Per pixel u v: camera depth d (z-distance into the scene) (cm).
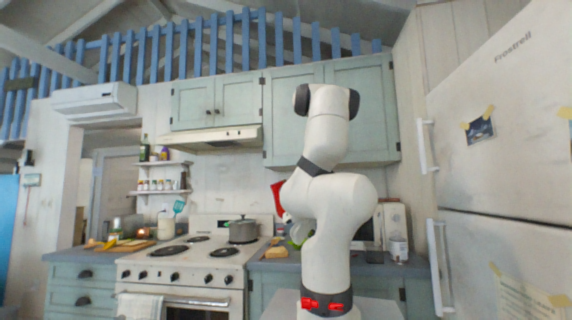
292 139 130.4
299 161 47.4
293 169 152.6
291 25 250.3
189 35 421.9
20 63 291.3
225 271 95.2
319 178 42.8
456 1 90.2
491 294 51.6
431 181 86.0
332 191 37.8
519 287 43.9
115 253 116.0
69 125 207.2
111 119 198.2
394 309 54.8
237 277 93.9
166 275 100.3
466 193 59.0
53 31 317.5
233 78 142.3
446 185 68.3
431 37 90.3
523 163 41.9
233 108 140.5
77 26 317.2
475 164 55.0
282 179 158.6
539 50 38.0
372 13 197.4
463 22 88.6
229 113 140.7
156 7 337.2
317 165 46.9
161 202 178.0
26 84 275.9
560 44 34.7
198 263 96.5
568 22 33.5
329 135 44.1
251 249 118.3
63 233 198.7
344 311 37.2
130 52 252.0
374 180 148.2
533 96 39.4
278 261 96.0
